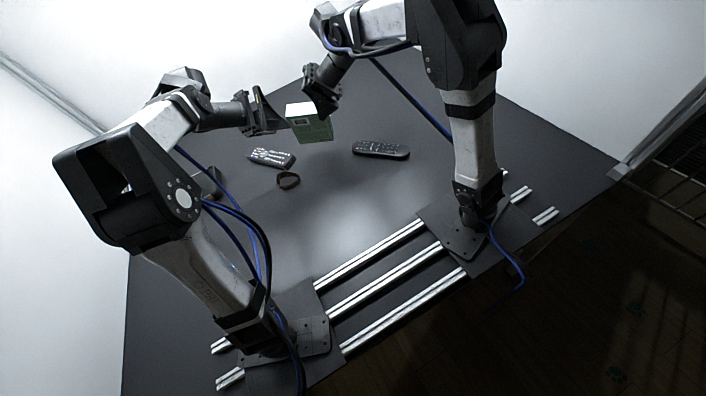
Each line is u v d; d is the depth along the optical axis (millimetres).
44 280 544
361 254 607
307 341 511
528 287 1249
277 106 1079
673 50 452
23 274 515
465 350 1162
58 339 512
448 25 294
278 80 1134
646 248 1234
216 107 534
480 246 554
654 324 1073
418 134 815
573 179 622
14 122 668
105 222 280
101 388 535
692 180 1360
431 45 321
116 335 622
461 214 583
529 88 735
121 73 868
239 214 396
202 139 1060
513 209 584
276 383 490
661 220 1288
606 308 1138
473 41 308
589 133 652
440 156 747
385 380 1163
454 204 623
